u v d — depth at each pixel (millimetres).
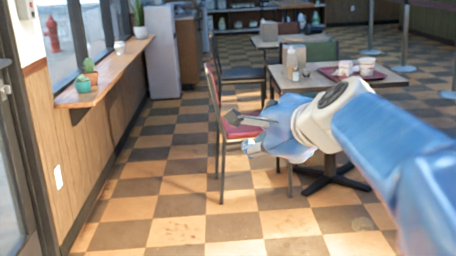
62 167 2448
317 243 2419
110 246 2491
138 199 3001
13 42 1972
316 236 2483
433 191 254
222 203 2871
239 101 5146
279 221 2650
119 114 3889
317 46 3530
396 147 332
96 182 3057
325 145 564
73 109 2611
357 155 371
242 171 3339
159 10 5042
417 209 258
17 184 2058
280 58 3624
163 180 3260
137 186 3188
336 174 3099
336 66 2958
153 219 2745
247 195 2978
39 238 2241
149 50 5173
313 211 2739
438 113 4384
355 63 3110
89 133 2983
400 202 281
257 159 3538
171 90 5331
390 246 2361
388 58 7056
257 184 3124
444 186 256
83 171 2802
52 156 2317
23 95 2035
